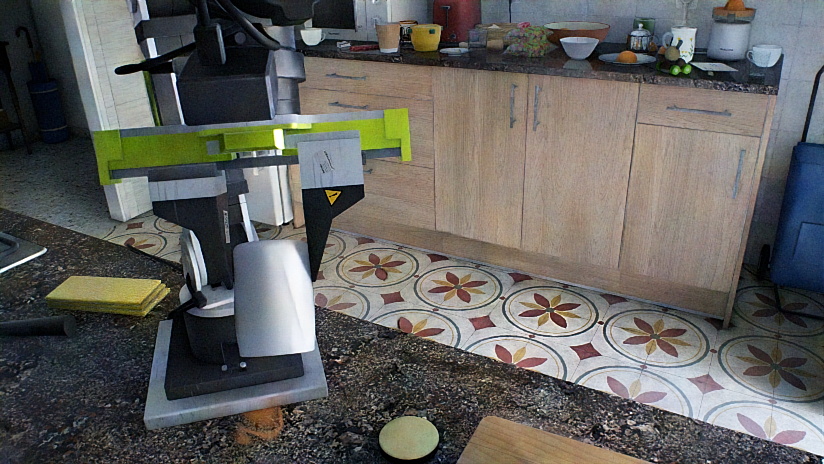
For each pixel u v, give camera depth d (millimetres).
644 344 2250
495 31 2658
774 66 2158
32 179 4042
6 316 829
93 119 3154
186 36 576
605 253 2439
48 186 3912
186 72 290
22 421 643
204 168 377
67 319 587
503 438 576
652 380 2069
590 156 2318
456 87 2480
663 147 2175
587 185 2368
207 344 663
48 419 645
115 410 656
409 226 2950
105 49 3086
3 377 710
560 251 2533
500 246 2744
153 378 677
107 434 624
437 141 2620
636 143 2216
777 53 2106
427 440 592
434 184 2715
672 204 2236
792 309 2419
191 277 640
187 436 620
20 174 4141
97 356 744
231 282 397
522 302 2530
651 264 2362
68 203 3642
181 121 584
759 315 2390
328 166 375
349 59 2630
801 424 1857
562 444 567
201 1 281
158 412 627
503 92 2391
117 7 3097
